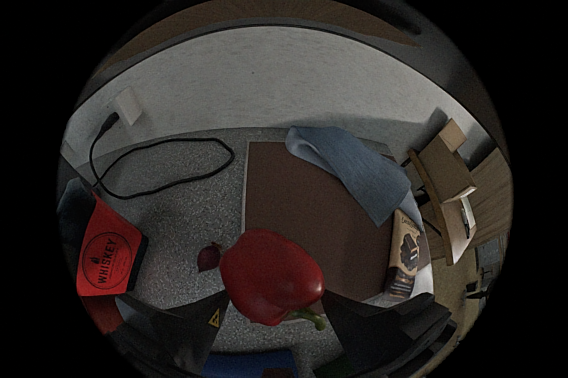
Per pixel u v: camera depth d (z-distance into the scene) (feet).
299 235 0.615
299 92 0.720
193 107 0.693
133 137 0.700
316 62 0.541
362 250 0.612
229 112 0.794
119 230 0.296
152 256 0.461
